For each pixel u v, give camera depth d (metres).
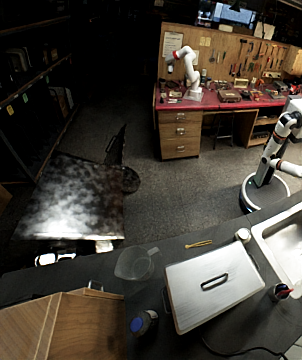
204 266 0.359
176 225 1.107
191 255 0.490
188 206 1.328
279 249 0.739
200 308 0.243
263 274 0.499
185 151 1.770
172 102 1.482
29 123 0.776
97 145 1.391
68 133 1.272
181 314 0.215
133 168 1.412
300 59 2.610
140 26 4.207
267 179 1.681
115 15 3.466
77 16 2.022
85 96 1.795
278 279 0.489
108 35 2.619
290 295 0.428
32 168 0.723
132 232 0.872
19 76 0.712
